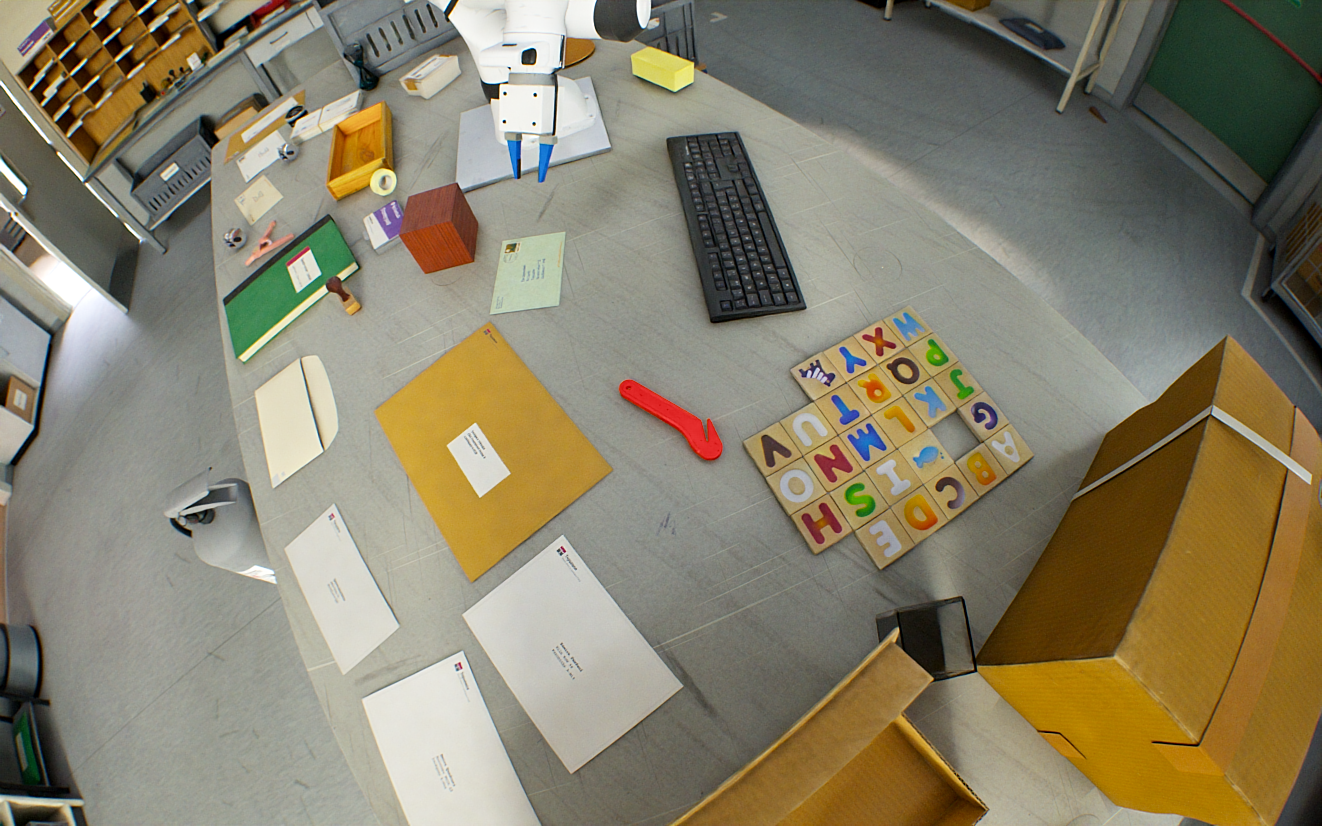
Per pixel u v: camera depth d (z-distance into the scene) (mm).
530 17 562
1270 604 243
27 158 1496
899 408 637
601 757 513
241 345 826
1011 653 425
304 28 2168
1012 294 699
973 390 634
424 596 614
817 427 641
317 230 936
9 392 1873
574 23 624
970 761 455
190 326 2107
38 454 1977
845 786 464
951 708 484
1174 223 1667
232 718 1273
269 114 1347
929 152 1949
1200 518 292
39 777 1000
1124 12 1617
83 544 1641
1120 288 1554
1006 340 667
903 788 453
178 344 2067
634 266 799
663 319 748
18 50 1065
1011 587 529
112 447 1858
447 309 812
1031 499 568
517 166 723
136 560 1567
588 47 1143
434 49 1316
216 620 1426
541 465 668
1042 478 577
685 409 682
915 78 2220
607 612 581
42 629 1468
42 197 1635
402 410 735
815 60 2348
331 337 827
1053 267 1626
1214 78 1464
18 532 1752
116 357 2154
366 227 920
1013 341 665
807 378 670
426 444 705
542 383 726
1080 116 2030
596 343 744
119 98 1940
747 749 500
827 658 530
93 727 1254
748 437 655
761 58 2394
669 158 909
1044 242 1680
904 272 737
